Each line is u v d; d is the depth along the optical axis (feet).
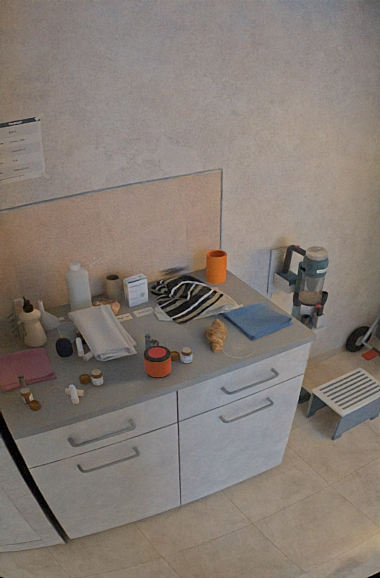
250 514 6.048
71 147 4.826
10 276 5.188
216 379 4.816
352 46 5.687
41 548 5.350
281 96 5.643
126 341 4.845
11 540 4.850
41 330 4.930
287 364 5.261
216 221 6.115
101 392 4.406
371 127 6.597
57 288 5.547
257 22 4.936
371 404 7.184
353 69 5.904
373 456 6.840
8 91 4.197
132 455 4.695
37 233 5.092
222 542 5.606
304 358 5.361
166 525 5.907
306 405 7.990
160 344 5.035
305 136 6.131
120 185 5.300
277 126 5.851
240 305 5.471
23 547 5.034
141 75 4.739
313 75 5.680
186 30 4.653
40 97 4.388
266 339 5.079
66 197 5.032
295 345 5.060
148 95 4.900
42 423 4.033
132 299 5.605
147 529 5.837
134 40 4.479
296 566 5.062
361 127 6.505
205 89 5.154
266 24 4.997
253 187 6.170
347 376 7.576
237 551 5.440
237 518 5.994
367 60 5.925
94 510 5.152
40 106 4.439
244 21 4.863
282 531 5.717
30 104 4.379
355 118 6.368
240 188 6.084
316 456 6.966
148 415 4.633
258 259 6.849
